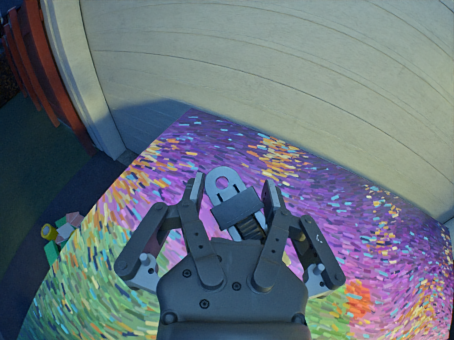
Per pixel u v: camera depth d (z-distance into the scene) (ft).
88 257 1.064
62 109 3.450
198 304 0.237
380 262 1.242
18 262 2.532
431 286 1.014
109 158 5.164
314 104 1.898
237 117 2.574
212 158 1.772
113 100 3.730
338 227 1.445
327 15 1.138
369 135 1.783
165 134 1.917
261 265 0.281
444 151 1.252
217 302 0.244
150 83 2.808
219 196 0.543
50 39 2.055
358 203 1.617
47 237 3.065
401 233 1.425
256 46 1.699
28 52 3.018
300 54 1.556
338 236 1.393
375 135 1.738
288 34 1.455
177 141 1.867
